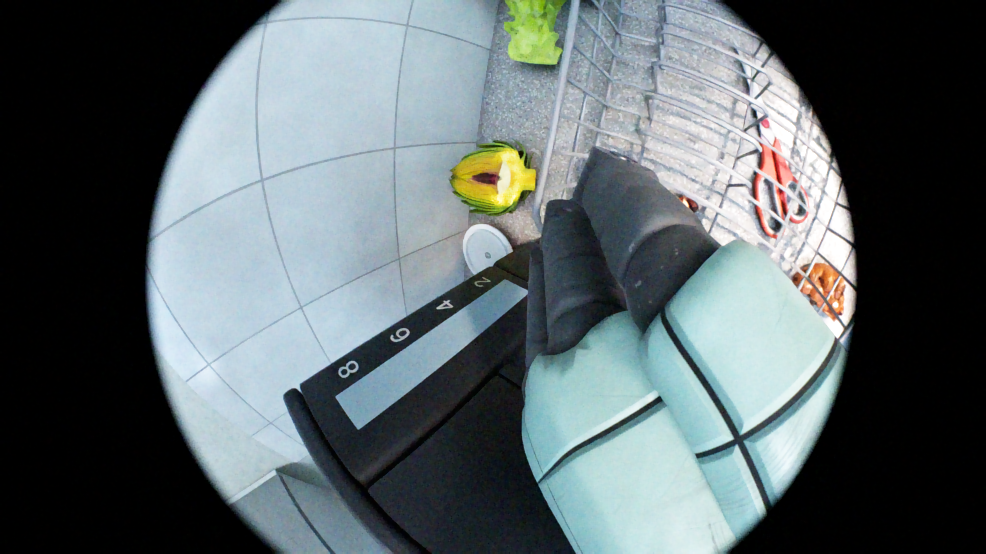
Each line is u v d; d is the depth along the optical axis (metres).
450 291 0.201
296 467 0.265
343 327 0.285
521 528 0.067
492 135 0.311
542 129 0.266
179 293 0.078
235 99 0.068
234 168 0.101
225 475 0.110
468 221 0.410
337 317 0.271
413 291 0.377
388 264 0.311
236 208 0.118
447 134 0.282
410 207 0.298
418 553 0.052
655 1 0.097
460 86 0.250
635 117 0.196
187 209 0.070
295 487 0.230
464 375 0.137
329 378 0.117
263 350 0.184
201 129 0.054
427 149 0.271
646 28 0.128
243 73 0.060
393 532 0.058
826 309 0.089
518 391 0.132
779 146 0.097
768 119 0.094
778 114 0.084
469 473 0.089
